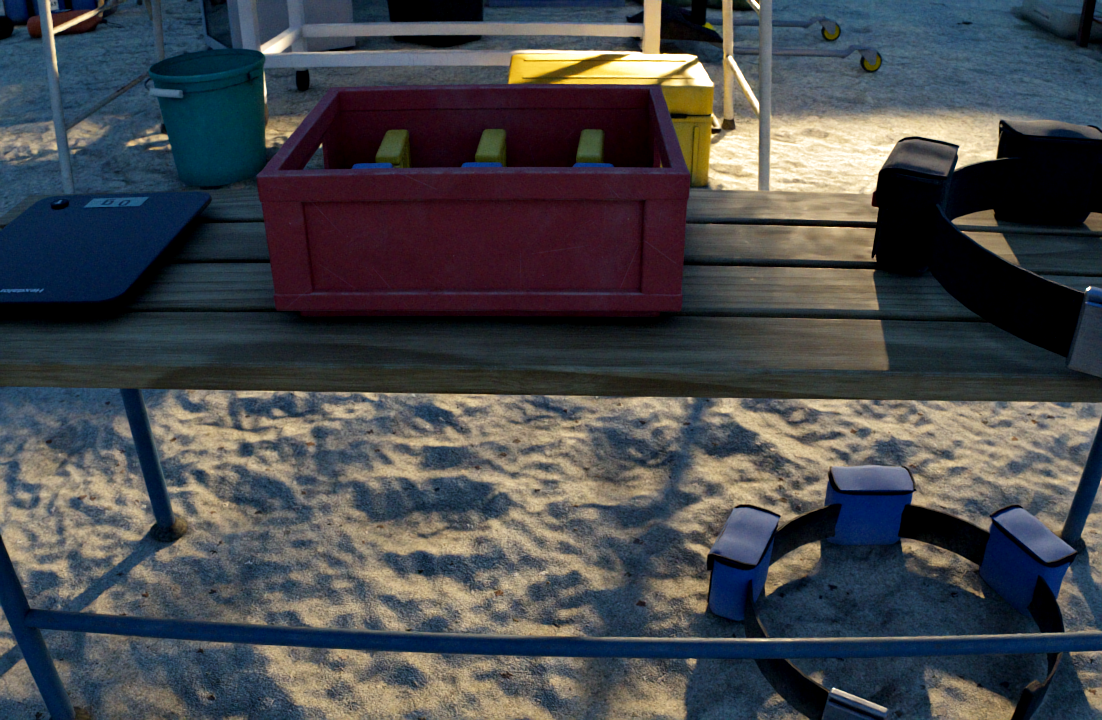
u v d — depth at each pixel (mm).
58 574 1145
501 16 4061
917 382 671
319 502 1273
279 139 2617
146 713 967
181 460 1352
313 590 1131
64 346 711
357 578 1149
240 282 800
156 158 2514
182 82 2145
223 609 1101
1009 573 1077
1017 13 4443
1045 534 1057
